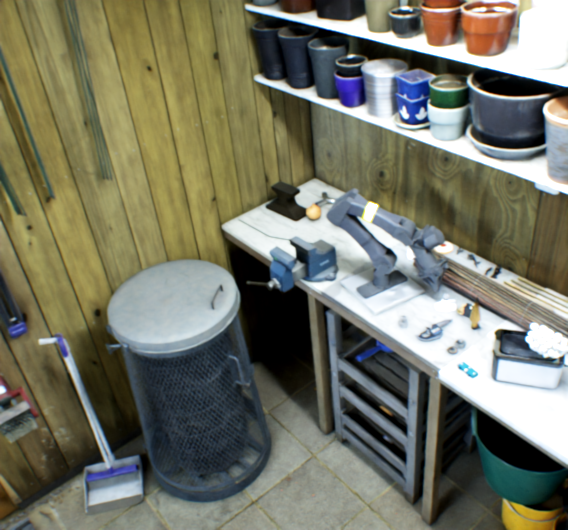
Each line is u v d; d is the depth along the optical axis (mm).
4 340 2457
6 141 2144
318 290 2462
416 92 2011
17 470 2764
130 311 2437
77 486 2958
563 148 1646
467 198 2424
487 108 1768
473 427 2313
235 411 2749
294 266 2363
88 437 2944
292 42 2351
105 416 2955
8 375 2534
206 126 2630
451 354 2098
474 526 2599
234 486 2809
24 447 2735
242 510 2769
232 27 2512
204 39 2455
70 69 2180
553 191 2057
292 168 3047
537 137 1800
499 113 1751
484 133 1841
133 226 2612
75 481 2982
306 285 2533
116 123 2371
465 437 2837
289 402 3234
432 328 2179
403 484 2682
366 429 2827
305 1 2272
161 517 2783
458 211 2492
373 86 2122
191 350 2355
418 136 2063
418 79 2084
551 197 2122
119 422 3028
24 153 2200
